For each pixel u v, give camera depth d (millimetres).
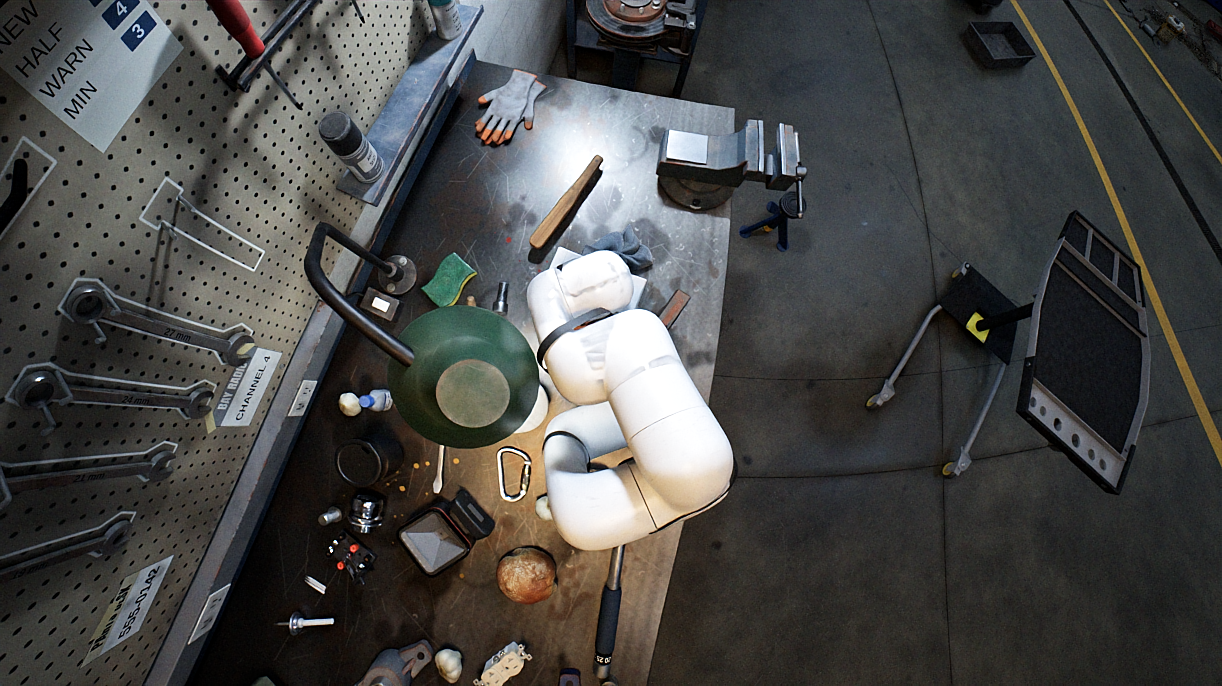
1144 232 1016
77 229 207
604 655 201
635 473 240
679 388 267
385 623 223
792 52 2364
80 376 164
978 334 974
